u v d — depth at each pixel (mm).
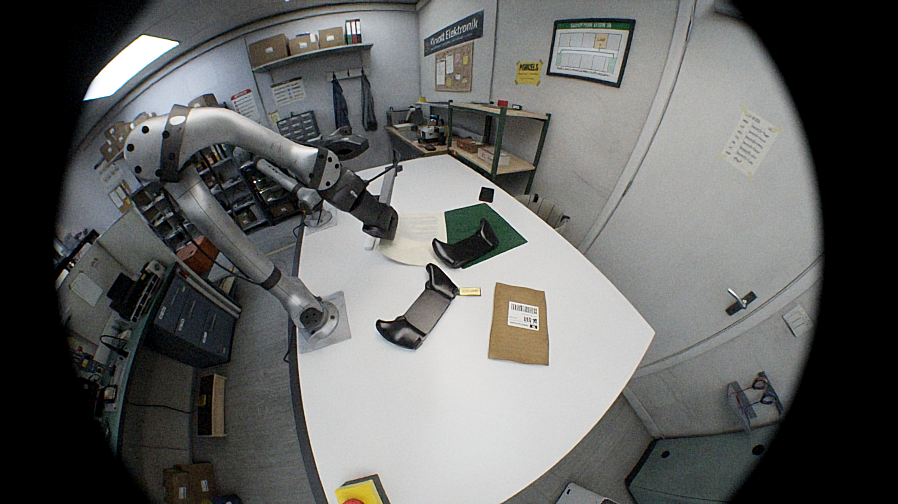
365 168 2716
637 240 671
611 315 408
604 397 269
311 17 979
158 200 932
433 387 326
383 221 438
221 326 933
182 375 593
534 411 279
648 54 280
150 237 443
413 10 1313
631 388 747
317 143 456
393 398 308
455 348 384
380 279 513
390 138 2560
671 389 482
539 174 1148
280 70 1252
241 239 189
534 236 639
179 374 569
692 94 221
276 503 338
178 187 100
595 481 455
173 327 500
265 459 519
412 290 489
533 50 723
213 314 889
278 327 1189
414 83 2103
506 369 346
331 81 1650
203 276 909
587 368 323
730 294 257
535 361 342
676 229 473
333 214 727
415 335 373
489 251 578
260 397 795
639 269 688
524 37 711
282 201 2034
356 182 312
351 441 240
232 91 1078
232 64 875
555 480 530
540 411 277
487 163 1085
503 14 702
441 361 364
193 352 639
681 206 430
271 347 1066
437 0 1036
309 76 1479
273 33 904
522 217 719
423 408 296
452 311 448
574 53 546
